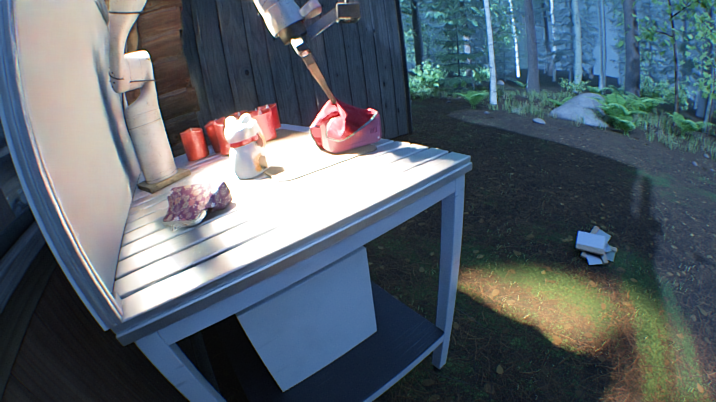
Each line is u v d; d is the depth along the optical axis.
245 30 2.056
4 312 0.129
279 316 0.517
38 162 0.137
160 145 0.588
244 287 0.293
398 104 3.271
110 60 0.445
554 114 3.954
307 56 0.502
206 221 0.400
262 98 2.349
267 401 0.561
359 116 0.589
